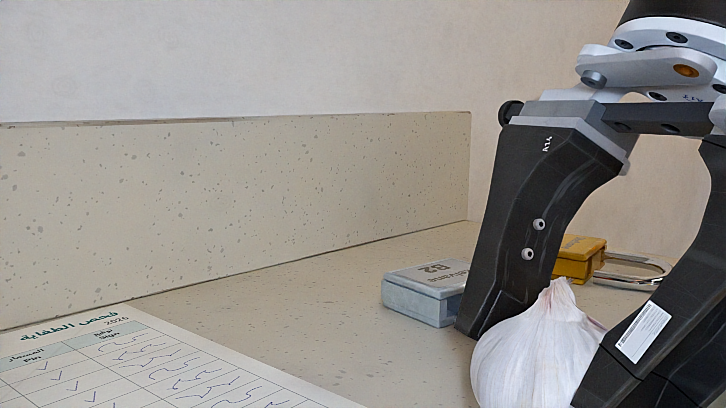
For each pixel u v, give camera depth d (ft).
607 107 0.712
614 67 0.642
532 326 0.604
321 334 0.928
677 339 0.479
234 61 1.202
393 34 1.514
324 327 0.956
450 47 1.682
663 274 1.155
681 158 3.166
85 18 0.994
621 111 0.689
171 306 1.036
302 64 1.324
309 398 0.729
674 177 3.127
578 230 2.404
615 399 0.497
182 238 1.111
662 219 3.079
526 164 0.744
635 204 2.795
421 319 0.978
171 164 1.077
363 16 1.434
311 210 1.324
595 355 0.531
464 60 1.735
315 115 1.308
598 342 0.584
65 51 0.979
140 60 1.068
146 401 0.716
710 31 0.558
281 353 0.860
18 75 0.936
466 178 1.723
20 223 0.915
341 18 1.386
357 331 0.942
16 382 0.756
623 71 0.641
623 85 0.672
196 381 0.766
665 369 0.547
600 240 1.284
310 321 0.979
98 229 1.000
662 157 2.966
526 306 0.709
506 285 0.699
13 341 0.876
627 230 2.767
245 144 1.182
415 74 1.592
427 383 0.779
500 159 0.795
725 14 0.557
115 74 1.040
